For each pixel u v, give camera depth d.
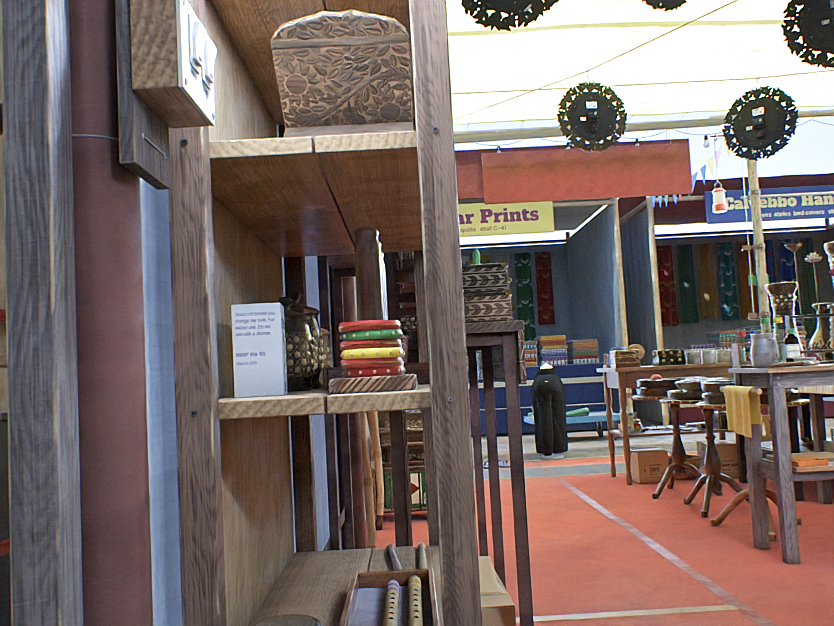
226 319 1.089
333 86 1.000
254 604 1.173
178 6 0.700
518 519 1.705
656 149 6.773
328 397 0.852
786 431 2.977
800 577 2.765
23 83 0.650
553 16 4.780
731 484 4.044
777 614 2.389
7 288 0.638
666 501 4.359
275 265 1.530
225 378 1.064
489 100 5.991
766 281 6.603
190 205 0.834
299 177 0.973
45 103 0.649
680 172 6.760
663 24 4.922
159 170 0.762
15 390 0.633
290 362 1.206
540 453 7.015
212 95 0.803
